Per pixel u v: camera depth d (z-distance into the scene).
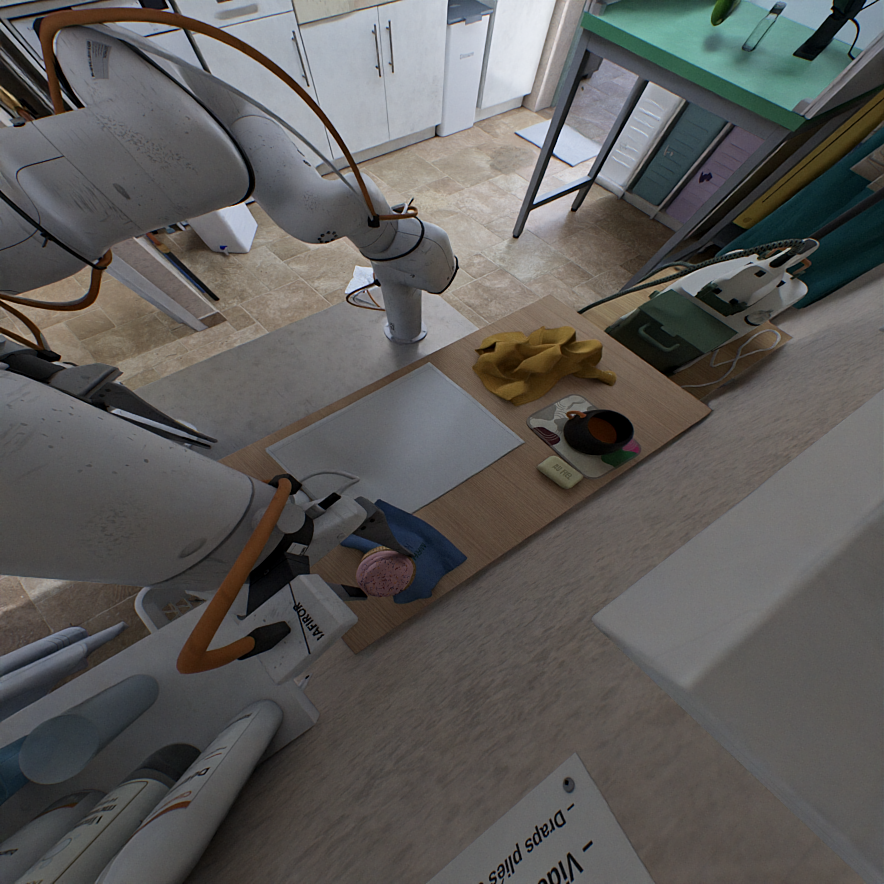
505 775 0.183
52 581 1.241
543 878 0.131
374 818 0.205
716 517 0.303
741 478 0.344
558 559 0.411
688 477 0.422
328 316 0.880
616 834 0.131
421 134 2.120
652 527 0.353
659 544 0.314
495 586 0.443
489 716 0.230
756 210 1.587
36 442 0.084
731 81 0.925
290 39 1.395
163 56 0.224
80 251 0.287
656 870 0.117
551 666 0.242
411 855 0.171
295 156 0.319
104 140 0.221
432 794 0.197
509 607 0.365
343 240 1.853
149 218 0.266
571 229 1.948
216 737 0.323
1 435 0.079
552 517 0.539
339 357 0.840
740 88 0.920
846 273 1.051
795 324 1.107
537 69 2.109
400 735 0.265
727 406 0.632
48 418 0.089
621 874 0.120
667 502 0.389
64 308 0.302
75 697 0.359
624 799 0.142
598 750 0.167
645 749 0.156
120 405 0.326
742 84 0.922
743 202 1.423
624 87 2.450
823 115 0.924
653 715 0.168
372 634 0.475
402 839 0.182
